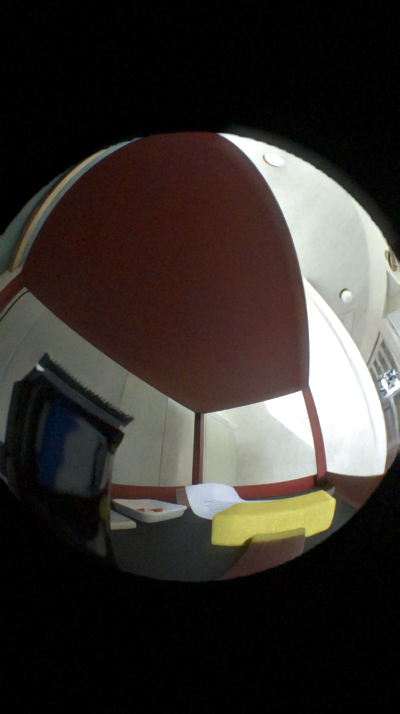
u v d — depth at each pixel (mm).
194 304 265
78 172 92
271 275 214
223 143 63
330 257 1348
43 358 54
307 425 889
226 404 573
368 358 2143
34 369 53
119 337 330
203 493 287
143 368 416
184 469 563
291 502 120
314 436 372
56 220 132
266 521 95
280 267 202
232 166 98
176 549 85
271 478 820
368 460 463
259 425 1082
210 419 878
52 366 56
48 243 159
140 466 412
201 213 156
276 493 350
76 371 352
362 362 855
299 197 899
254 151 534
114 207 141
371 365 2093
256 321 285
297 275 207
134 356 379
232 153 79
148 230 173
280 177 766
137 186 122
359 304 1731
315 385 996
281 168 652
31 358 254
